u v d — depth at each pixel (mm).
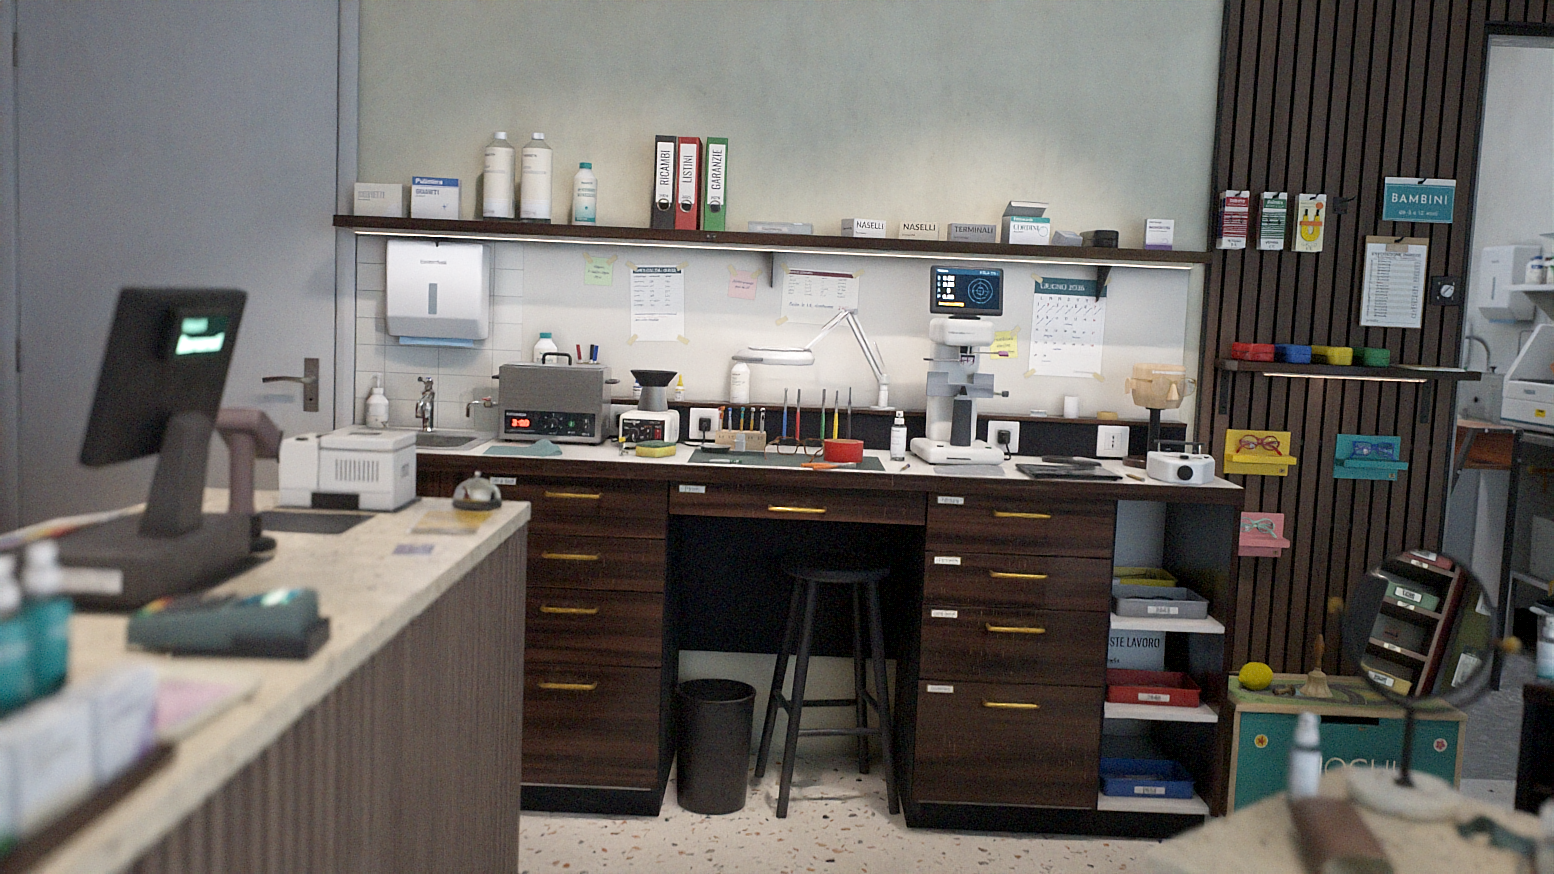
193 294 1630
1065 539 3267
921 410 3777
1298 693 3649
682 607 3848
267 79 3746
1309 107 3726
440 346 3800
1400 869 1416
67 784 920
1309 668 3854
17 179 3777
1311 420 3787
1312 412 3785
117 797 966
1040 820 3405
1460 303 3752
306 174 3770
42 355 3823
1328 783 1670
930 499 3259
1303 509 3811
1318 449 3815
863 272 3772
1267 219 3659
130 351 1510
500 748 2287
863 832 3368
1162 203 3762
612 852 3183
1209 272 3748
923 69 3731
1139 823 3405
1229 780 3546
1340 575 3828
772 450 3618
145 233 3788
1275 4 3680
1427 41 3707
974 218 3769
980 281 3485
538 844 3211
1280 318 3760
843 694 3900
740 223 3774
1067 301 3777
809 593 3455
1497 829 1478
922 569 3306
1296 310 3759
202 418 1679
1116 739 3853
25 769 871
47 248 3794
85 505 3863
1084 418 3741
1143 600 3344
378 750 1569
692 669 3895
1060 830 3408
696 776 3426
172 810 1021
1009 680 3300
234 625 1359
